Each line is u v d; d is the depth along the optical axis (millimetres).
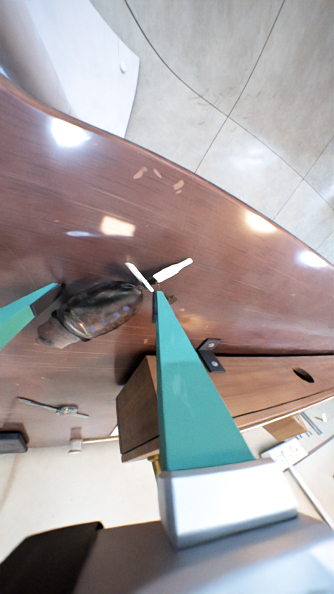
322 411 964
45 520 269
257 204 902
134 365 197
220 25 431
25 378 165
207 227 108
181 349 64
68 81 414
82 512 293
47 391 192
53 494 304
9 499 276
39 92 330
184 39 426
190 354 63
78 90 430
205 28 427
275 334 238
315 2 463
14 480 302
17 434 258
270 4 440
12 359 142
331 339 332
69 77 411
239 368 203
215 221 107
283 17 456
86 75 415
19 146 58
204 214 102
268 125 630
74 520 280
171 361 58
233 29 440
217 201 98
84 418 283
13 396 183
